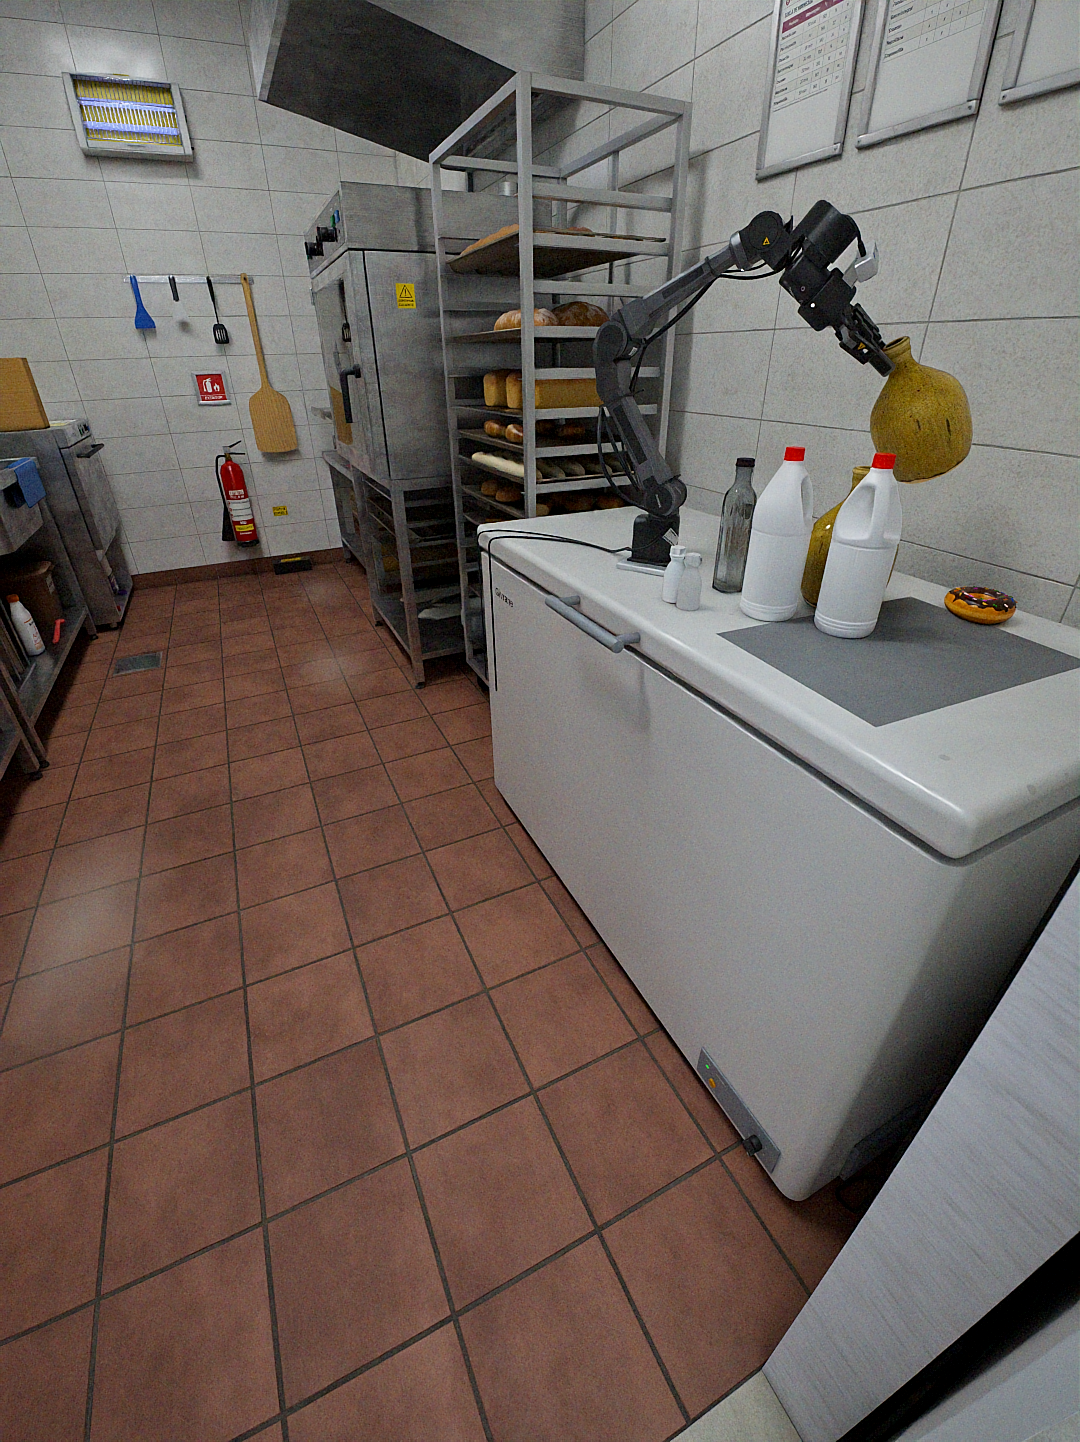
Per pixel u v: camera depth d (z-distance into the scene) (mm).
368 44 2211
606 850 1298
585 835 1382
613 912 1339
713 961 1012
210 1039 1271
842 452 1351
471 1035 1278
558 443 1888
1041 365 980
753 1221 987
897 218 1125
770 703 754
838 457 1363
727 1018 1012
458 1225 989
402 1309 895
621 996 1354
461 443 2247
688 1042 1157
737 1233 973
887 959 679
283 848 1779
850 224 840
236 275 3361
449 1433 782
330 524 4187
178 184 3084
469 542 2313
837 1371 662
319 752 2216
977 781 596
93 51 2735
